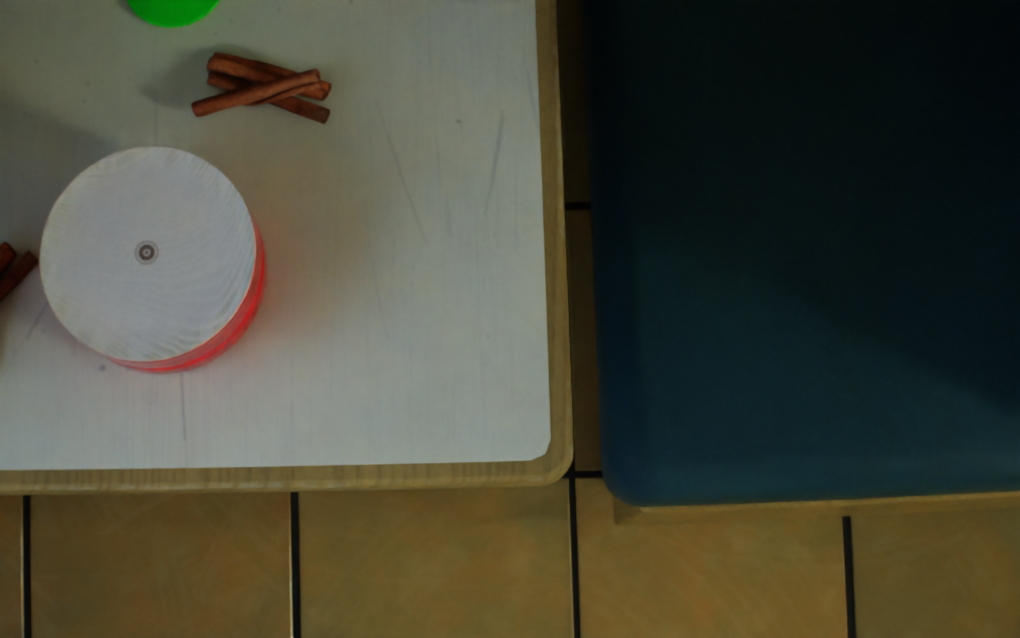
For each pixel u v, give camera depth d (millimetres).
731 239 1223
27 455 888
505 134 931
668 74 1246
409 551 1626
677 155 1234
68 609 1604
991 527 1648
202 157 924
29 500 1625
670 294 1213
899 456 1195
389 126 930
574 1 1743
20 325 902
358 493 1636
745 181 1232
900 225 1229
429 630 1612
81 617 1602
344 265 914
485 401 902
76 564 1613
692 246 1221
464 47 941
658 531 1637
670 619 1621
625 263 1221
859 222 1229
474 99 935
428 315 910
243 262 851
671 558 1633
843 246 1225
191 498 1629
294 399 899
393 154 927
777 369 1205
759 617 1624
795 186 1232
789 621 1624
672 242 1221
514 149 930
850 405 1201
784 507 1308
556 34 948
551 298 914
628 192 1229
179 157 860
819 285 1218
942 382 1207
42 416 892
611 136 1242
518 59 940
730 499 1213
